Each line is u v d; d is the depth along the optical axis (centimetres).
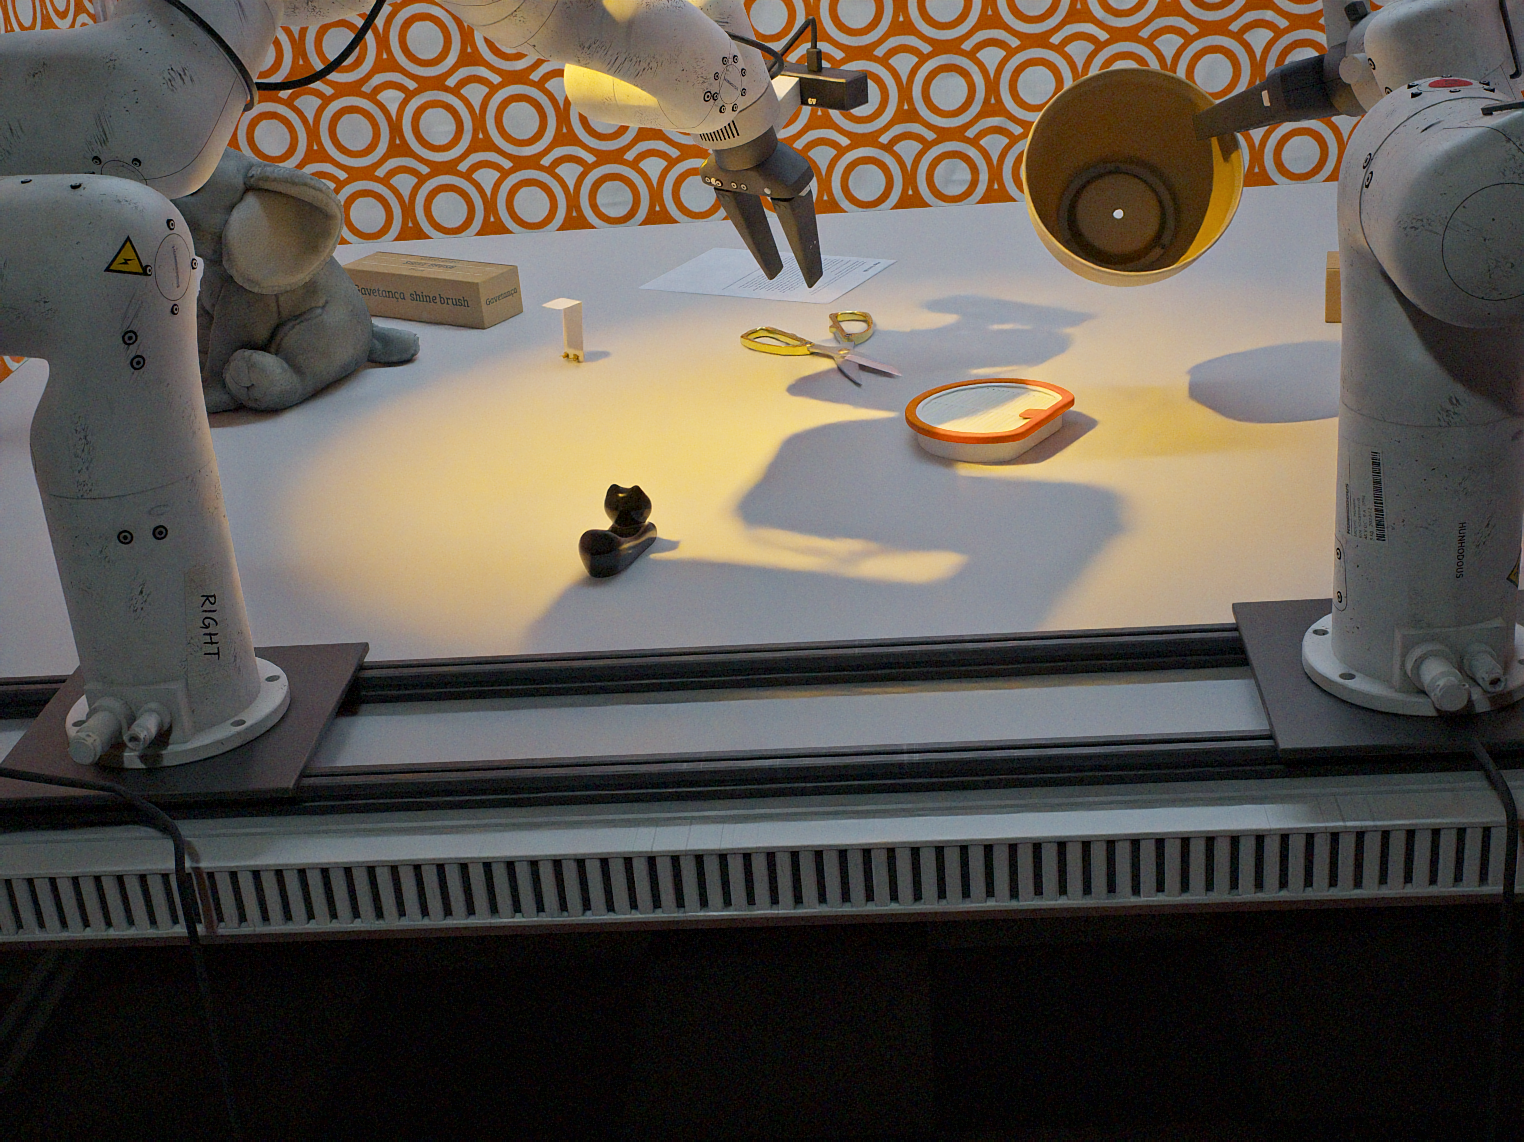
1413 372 104.8
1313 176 220.9
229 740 117.4
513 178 226.7
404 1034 217.5
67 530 113.1
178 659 116.0
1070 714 119.1
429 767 115.3
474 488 159.4
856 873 109.9
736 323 192.4
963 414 159.8
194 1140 204.5
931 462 156.6
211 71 115.0
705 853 109.9
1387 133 100.9
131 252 106.9
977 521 145.7
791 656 124.3
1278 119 146.6
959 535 143.7
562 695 126.5
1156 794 110.4
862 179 224.2
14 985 231.8
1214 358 172.7
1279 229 206.0
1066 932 224.6
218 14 116.2
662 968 224.6
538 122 224.0
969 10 216.3
